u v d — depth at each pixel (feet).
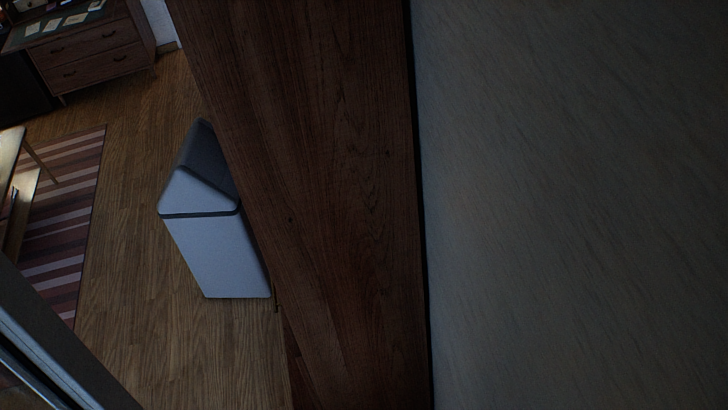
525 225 1.645
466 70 1.872
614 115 1.001
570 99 1.165
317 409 4.971
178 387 8.433
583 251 1.275
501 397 2.448
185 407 8.191
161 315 9.385
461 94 2.005
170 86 13.947
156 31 14.699
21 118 14.352
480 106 1.815
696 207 0.816
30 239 11.340
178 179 7.318
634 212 1.008
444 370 4.127
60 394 2.785
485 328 2.478
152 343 9.056
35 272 10.681
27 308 2.489
